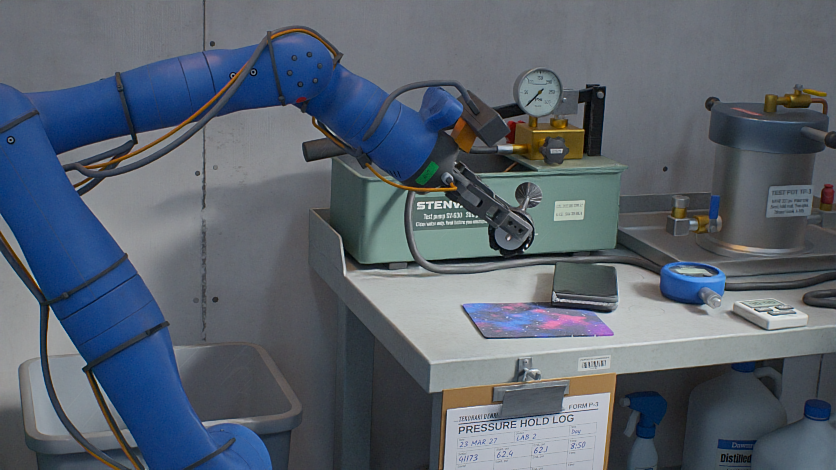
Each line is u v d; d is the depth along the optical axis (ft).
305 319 6.541
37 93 4.120
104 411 4.038
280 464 5.354
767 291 5.778
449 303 5.392
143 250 6.143
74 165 3.999
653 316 5.341
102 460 4.078
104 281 3.894
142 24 5.852
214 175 6.166
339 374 6.364
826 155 7.434
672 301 5.562
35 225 3.847
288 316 6.503
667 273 5.571
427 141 4.350
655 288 5.746
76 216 3.892
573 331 5.074
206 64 4.080
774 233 6.250
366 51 6.268
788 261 6.060
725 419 6.709
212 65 4.081
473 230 5.915
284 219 6.354
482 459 4.794
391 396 6.841
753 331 5.203
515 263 5.955
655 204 6.972
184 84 4.045
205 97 4.075
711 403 6.801
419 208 5.785
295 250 6.419
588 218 6.117
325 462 6.807
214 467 3.946
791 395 7.836
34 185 3.839
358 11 6.198
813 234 6.848
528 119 6.682
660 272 5.937
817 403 6.246
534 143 6.100
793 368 7.783
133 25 5.839
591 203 6.100
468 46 6.451
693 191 7.170
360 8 6.198
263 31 6.060
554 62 6.646
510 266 5.944
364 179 5.652
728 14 6.940
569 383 4.842
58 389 5.814
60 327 6.100
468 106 4.386
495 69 6.538
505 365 4.809
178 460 3.948
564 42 6.635
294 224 6.380
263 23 6.049
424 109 4.448
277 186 6.294
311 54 4.098
